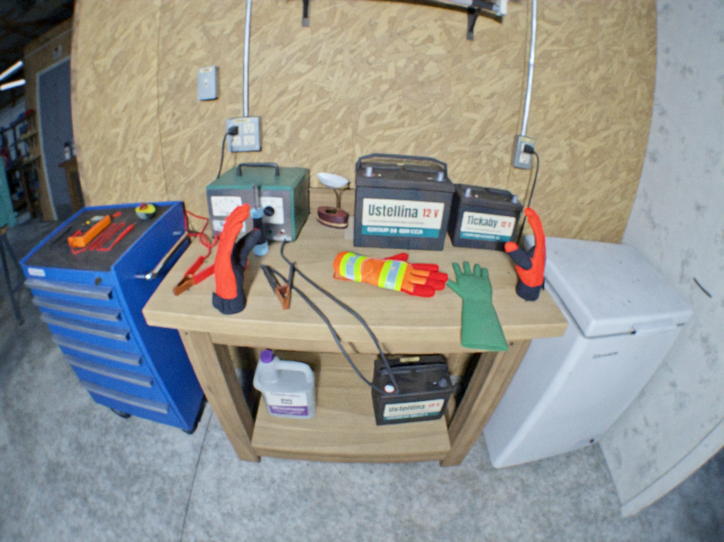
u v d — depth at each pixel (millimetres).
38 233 2705
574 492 964
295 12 777
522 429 957
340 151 1027
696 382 651
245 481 1054
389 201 863
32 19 1283
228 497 976
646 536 619
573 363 762
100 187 1031
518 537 840
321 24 805
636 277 868
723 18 295
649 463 767
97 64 760
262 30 802
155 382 897
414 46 847
